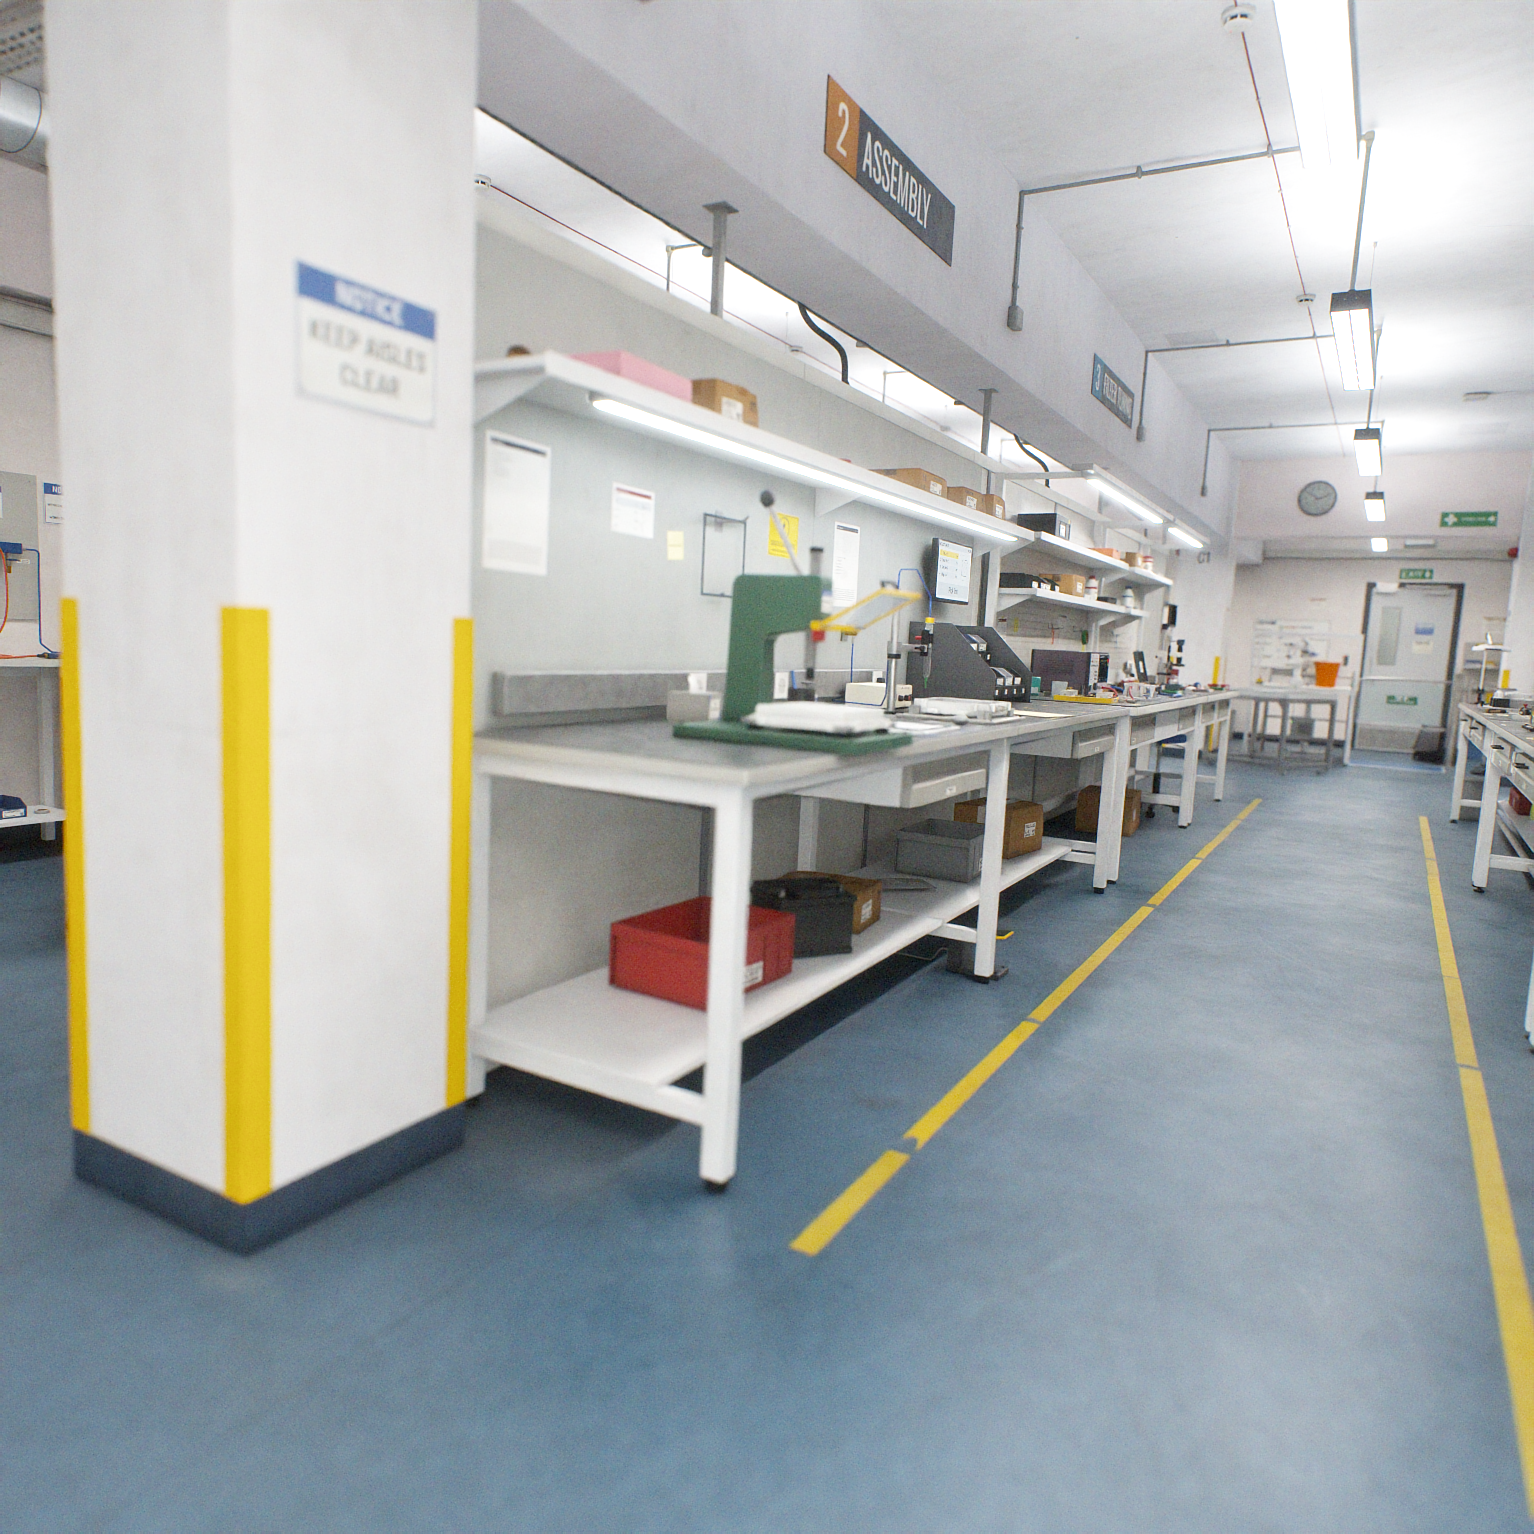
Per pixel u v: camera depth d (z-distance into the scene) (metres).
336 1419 1.512
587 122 2.707
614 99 2.583
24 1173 2.119
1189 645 11.703
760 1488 1.425
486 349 2.381
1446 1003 3.621
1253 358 7.511
